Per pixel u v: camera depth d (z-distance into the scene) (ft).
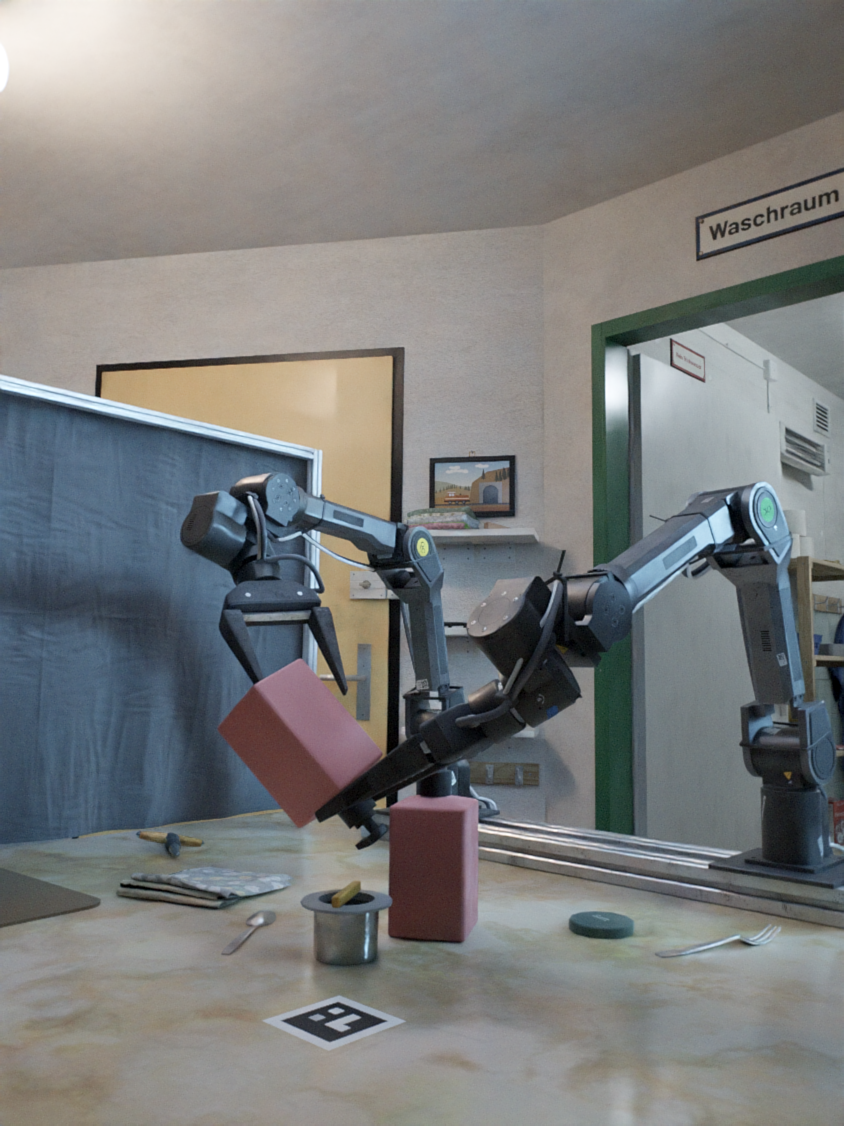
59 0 6.074
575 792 8.244
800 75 6.749
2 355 10.105
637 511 8.680
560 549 8.583
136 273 9.889
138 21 6.263
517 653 2.525
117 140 7.689
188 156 7.918
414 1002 2.391
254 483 3.762
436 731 2.588
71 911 3.207
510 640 2.504
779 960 2.774
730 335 11.691
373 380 9.142
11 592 4.515
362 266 9.385
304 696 2.888
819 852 3.366
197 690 5.204
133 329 9.822
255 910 3.272
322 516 3.996
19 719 4.498
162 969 2.627
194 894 3.340
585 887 3.676
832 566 11.546
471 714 2.658
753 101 7.063
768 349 12.489
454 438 8.997
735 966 2.713
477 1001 2.403
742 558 3.462
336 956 2.676
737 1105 1.844
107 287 9.940
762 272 7.496
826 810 3.516
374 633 8.858
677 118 7.291
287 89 6.982
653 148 7.714
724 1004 2.402
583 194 8.474
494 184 8.317
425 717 4.640
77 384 9.882
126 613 4.943
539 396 8.876
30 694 4.534
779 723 3.628
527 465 8.826
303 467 5.875
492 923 3.141
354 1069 1.988
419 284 9.242
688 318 7.960
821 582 13.518
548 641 2.562
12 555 4.528
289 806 2.851
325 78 6.847
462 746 2.585
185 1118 1.765
